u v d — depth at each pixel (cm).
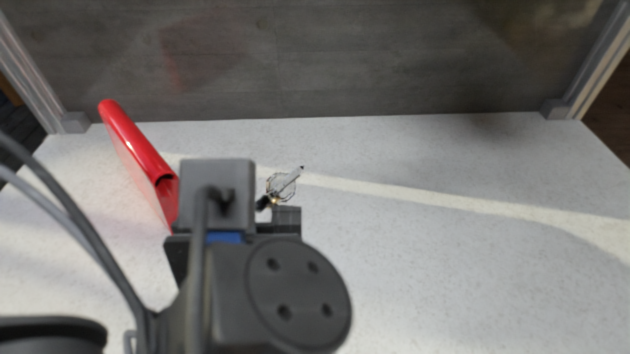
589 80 68.4
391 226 55.1
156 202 47.2
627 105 213.8
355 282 48.2
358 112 76.7
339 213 57.2
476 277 48.6
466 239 53.2
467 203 58.5
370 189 61.1
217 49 64.9
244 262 14.2
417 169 64.7
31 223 56.1
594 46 66.8
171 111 74.6
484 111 77.8
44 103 67.5
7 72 62.5
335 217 56.6
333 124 75.3
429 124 75.0
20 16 59.3
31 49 63.6
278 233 26.4
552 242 52.7
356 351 41.6
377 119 76.5
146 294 47.1
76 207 17.1
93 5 58.5
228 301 12.5
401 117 77.0
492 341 42.3
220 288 12.7
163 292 47.3
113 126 51.0
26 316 14.6
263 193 60.6
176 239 23.8
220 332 11.4
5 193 61.0
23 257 51.5
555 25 64.0
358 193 60.4
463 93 74.1
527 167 64.9
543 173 63.7
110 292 47.4
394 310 45.2
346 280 48.4
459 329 43.4
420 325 43.8
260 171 64.6
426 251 51.7
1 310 45.6
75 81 68.6
